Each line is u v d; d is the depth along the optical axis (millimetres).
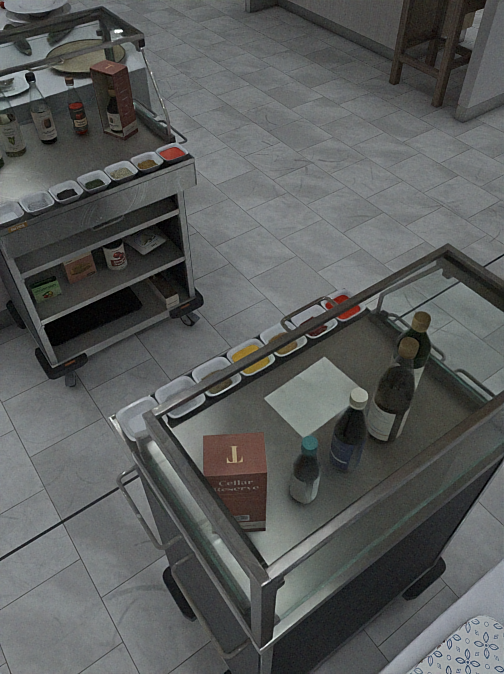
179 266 2342
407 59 3805
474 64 3384
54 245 1908
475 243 2847
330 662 1622
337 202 3084
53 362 2139
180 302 2369
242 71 4162
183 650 1645
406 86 3985
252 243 2860
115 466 2039
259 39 4545
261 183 3209
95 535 1872
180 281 2418
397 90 3946
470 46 4425
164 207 2045
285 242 2863
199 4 5067
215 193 3149
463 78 4060
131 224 1981
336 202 3085
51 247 1902
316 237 2888
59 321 2299
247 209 3049
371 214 3011
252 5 4890
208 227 2948
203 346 2411
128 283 2121
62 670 1614
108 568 1801
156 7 5026
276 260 2773
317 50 4397
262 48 4429
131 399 2232
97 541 1859
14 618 1706
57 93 1989
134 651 1644
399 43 3797
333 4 4454
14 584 1771
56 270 2159
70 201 1660
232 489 867
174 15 4898
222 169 3307
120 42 1678
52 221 1643
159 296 2363
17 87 1998
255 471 834
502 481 1989
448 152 3410
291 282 2669
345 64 4227
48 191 1688
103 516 1915
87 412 2194
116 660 1629
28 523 1901
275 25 4734
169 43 4506
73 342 2227
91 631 1680
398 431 1075
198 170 3302
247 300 2592
